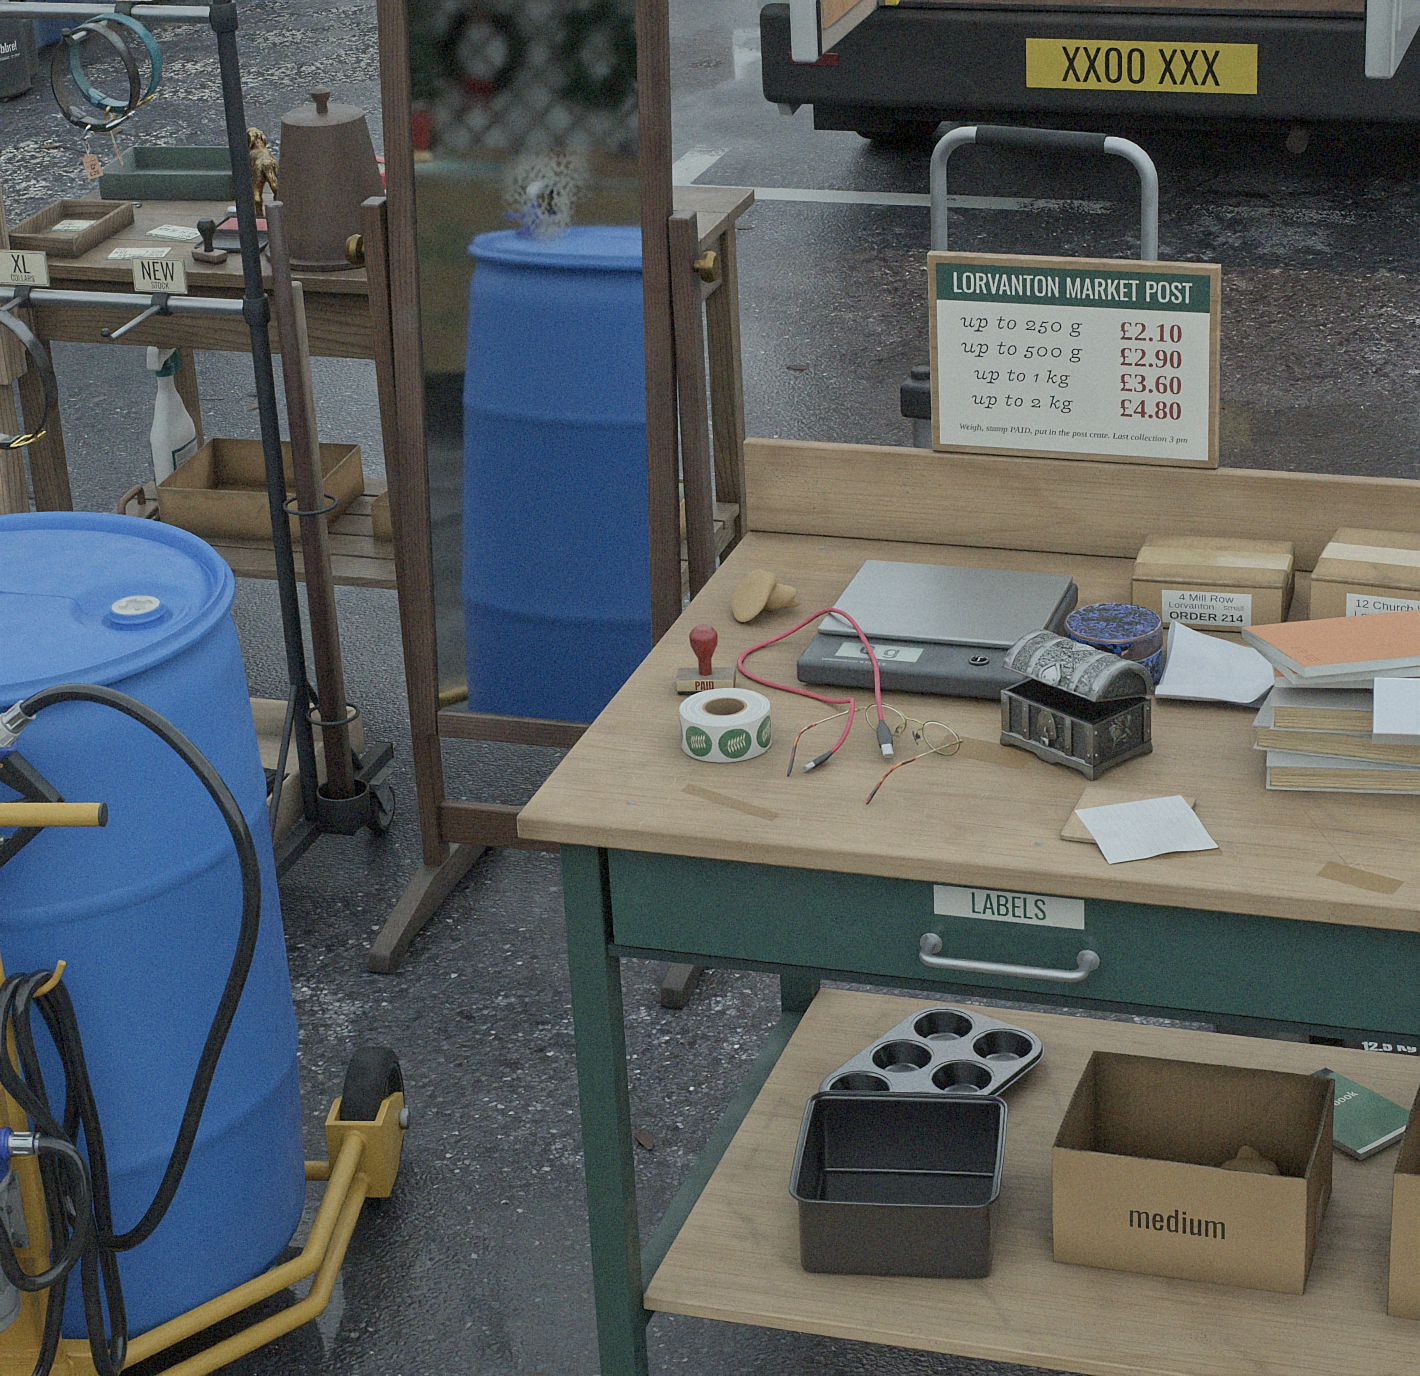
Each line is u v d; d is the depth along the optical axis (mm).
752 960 3189
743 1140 3691
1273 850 3020
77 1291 3619
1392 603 3379
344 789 4725
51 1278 3374
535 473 4434
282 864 4664
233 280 5038
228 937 3583
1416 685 3045
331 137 4976
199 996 3562
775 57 7629
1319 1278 3398
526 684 4536
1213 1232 3372
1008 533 3701
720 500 5494
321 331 5068
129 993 3500
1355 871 2975
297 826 4758
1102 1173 3384
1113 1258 3424
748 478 3773
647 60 4197
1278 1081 3506
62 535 3708
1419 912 2910
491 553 4491
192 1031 3566
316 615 4607
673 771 3233
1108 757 3178
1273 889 2952
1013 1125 3692
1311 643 3115
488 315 4384
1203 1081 3534
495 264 4358
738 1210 3564
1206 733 3252
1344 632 3148
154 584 3570
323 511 4537
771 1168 3636
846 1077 3761
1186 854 3021
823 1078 3804
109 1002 3492
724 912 3166
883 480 3722
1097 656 3170
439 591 4533
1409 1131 3341
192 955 3540
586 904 3213
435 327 4413
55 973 3359
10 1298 3432
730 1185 3609
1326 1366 3262
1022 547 3703
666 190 4244
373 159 5041
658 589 4420
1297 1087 3502
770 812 3141
